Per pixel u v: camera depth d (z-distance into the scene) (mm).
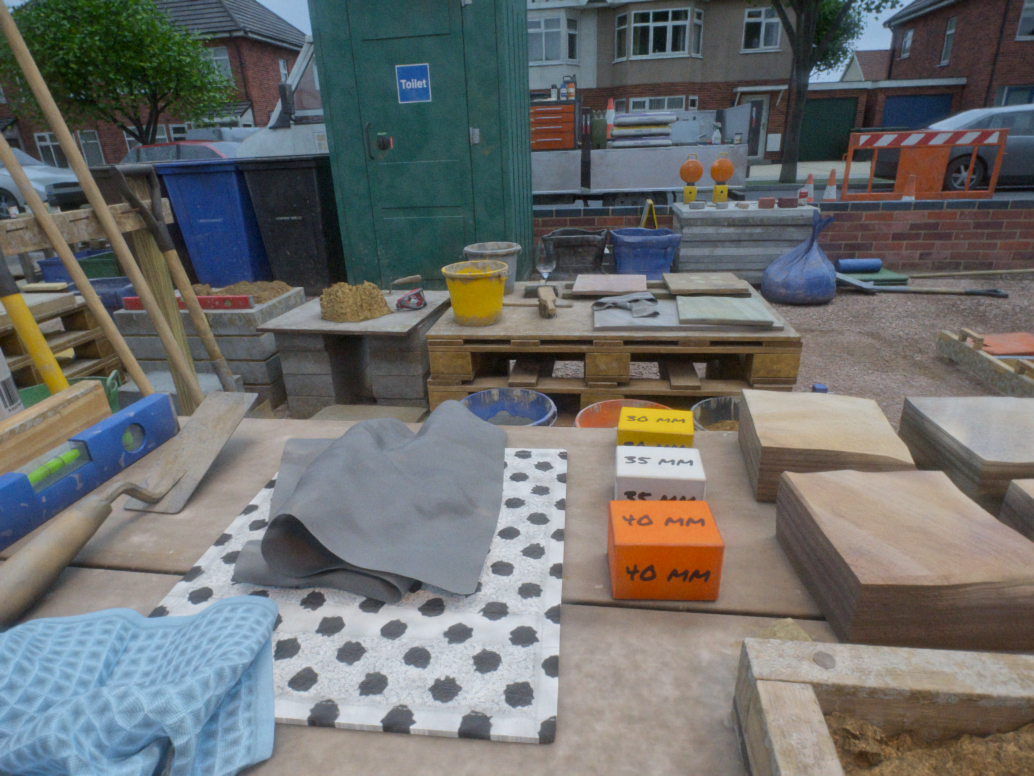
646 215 4336
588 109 6012
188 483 456
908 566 284
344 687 285
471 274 1934
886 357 2866
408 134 3553
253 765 254
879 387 2530
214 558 381
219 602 324
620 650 305
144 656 304
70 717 220
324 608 335
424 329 2310
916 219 4402
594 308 2097
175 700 228
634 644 308
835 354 2920
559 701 278
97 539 411
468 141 3521
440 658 299
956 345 2684
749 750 234
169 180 4282
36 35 11492
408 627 320
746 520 403
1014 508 352
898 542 299
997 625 286
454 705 274
